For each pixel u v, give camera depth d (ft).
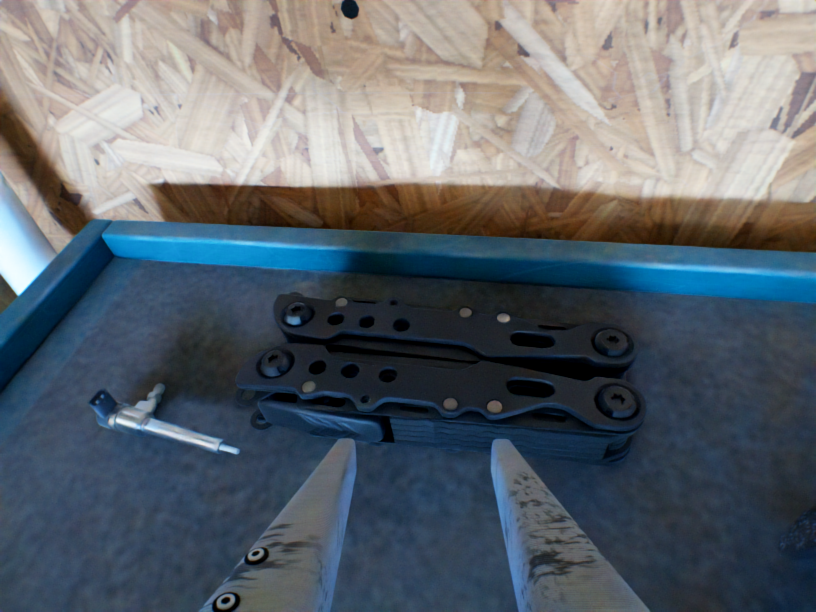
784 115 0.561
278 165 0.749
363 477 0.473
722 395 0.492
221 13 0.601
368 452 0.490
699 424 0.474
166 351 0.606
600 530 0.420
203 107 0.701
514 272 0.605
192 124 0.725
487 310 0.598
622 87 0.574
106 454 0.517
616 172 0.652
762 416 0.472
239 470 0.490
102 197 0.871
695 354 0.527
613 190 0.672
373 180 0.736
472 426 0.428
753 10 0.496
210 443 0.489
